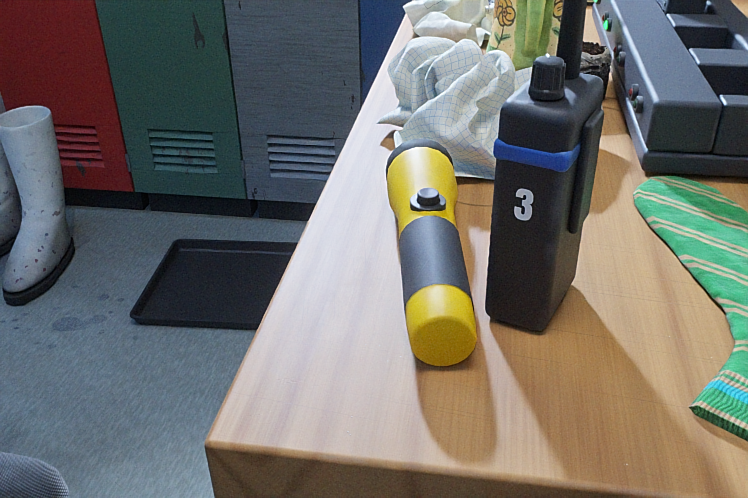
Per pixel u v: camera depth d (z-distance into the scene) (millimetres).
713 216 445
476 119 504
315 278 407
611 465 293
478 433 308
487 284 362
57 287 1812
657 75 513
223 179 1979
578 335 361
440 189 419
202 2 1733
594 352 351
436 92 520
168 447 1368
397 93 546
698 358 346
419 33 776
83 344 1625
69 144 2005
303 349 356
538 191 323
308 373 341
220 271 1855
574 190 333
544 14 655
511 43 675
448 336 330
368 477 301
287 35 1743
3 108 1993
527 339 359
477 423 313
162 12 1761
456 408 321
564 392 328
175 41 1794
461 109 497
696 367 341
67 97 1922
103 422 1424
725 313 374
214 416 1433
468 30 750
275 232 2018
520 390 329
